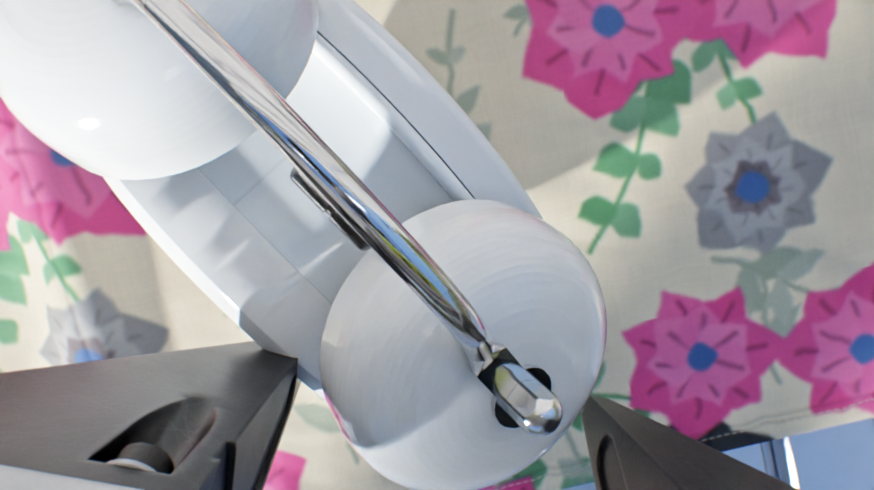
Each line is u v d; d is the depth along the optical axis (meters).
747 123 0.207
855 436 0.223
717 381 0.220
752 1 0.202
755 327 0.217
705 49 0.204
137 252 0.214
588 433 0.113
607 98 0.207
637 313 0.217
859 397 0.220
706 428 0.222
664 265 0.214
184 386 0.076
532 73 0.206
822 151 0.209
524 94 0.207
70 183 0.206
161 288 0.217
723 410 0.221
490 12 0.203
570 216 0.212
